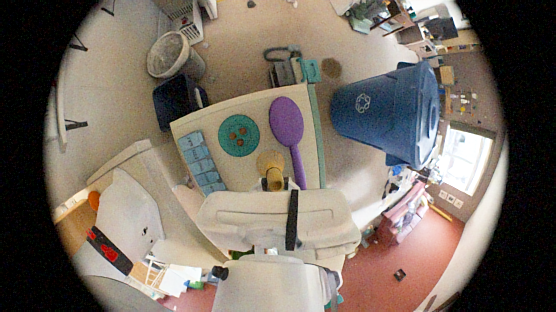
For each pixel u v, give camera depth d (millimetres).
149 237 134
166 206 156
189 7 468
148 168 137
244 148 243
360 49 917
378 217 2074
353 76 1015
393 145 490
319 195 143
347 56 936
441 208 1293
